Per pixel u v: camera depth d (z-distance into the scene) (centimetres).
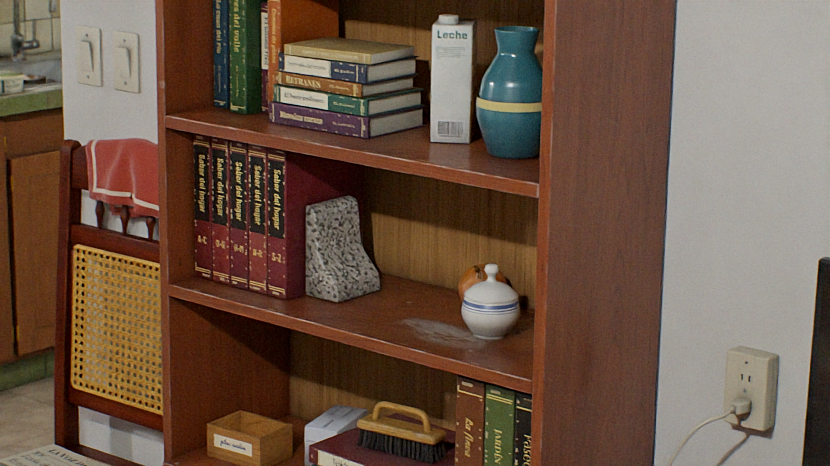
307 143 280.5
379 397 322.0
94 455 366.0
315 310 293.1
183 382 314.0
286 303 296.7
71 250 362.1
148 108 350.2
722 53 267.8
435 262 307.9
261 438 308.4
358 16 309.0
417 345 275.9
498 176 258.0
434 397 313.6
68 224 360.7
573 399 266.4
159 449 366.5
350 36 311.0
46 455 353.7
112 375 358.7
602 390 272.3
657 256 278.4
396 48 287.7
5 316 527.5
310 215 297.2
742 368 271.0
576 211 258.6
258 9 298.9
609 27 257.3
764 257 269.5
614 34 258.6
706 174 273.3
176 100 301.6
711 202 273.6
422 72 302.3
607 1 255.8
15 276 528.2
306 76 289.3
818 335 239.2
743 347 273.4
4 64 567.5
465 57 276.5
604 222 264.9
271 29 296.3
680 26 271.6
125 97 353.9
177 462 312.9
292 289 299.1
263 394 330.7
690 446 284.0
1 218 520.4
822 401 240.5
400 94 288.3
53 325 542.7
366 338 280.0
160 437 365.6
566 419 265.8
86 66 358.3
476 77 285.6
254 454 309.4
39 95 520.7
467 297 278.6
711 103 270.5
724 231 273.1
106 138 359.7
